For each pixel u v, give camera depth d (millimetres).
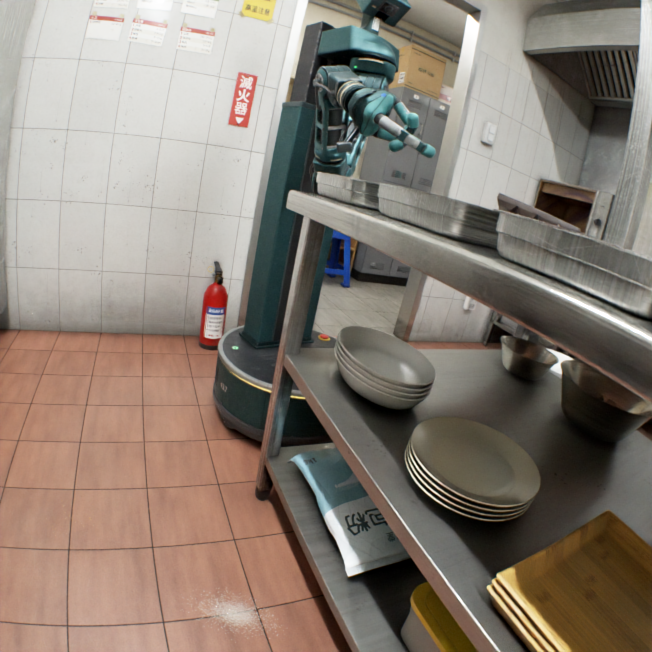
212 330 1783
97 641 556
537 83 2042
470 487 501
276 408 922
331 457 911
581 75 2118
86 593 646
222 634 654
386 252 473
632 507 535
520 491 495
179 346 1786
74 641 537
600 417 708
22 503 793
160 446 1149
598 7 1384
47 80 1213
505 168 2210
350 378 739
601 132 2277
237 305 1947
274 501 1048
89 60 1248
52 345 1523
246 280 1903
